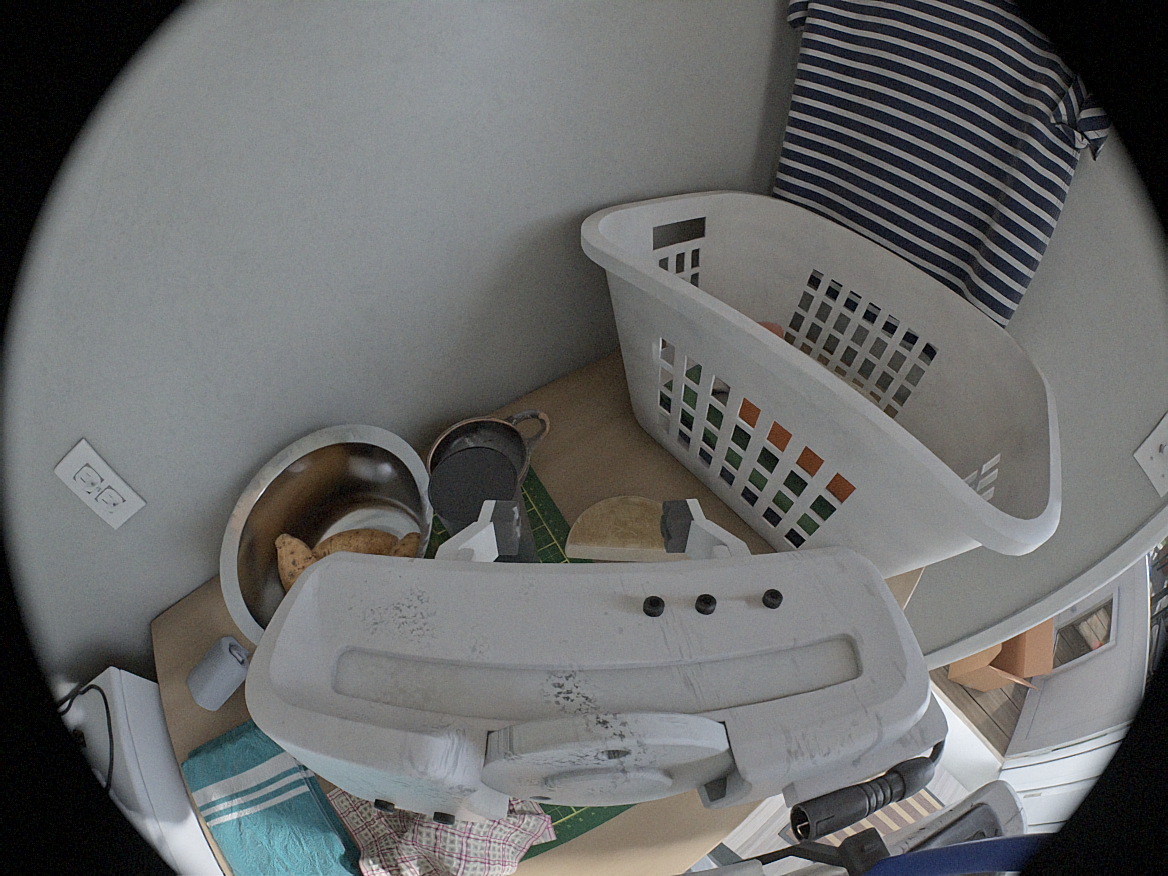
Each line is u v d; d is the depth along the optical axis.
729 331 0.268
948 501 0.177
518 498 0.252
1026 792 0.416
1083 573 0.327
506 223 0.385
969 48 0.164
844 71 0.334
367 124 0.227
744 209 0.521
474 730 0.069
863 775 0.062
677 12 0.285
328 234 0.271
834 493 0.370
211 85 0.111
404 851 0.180
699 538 0.152
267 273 0.251
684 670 0.089
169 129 0.108
